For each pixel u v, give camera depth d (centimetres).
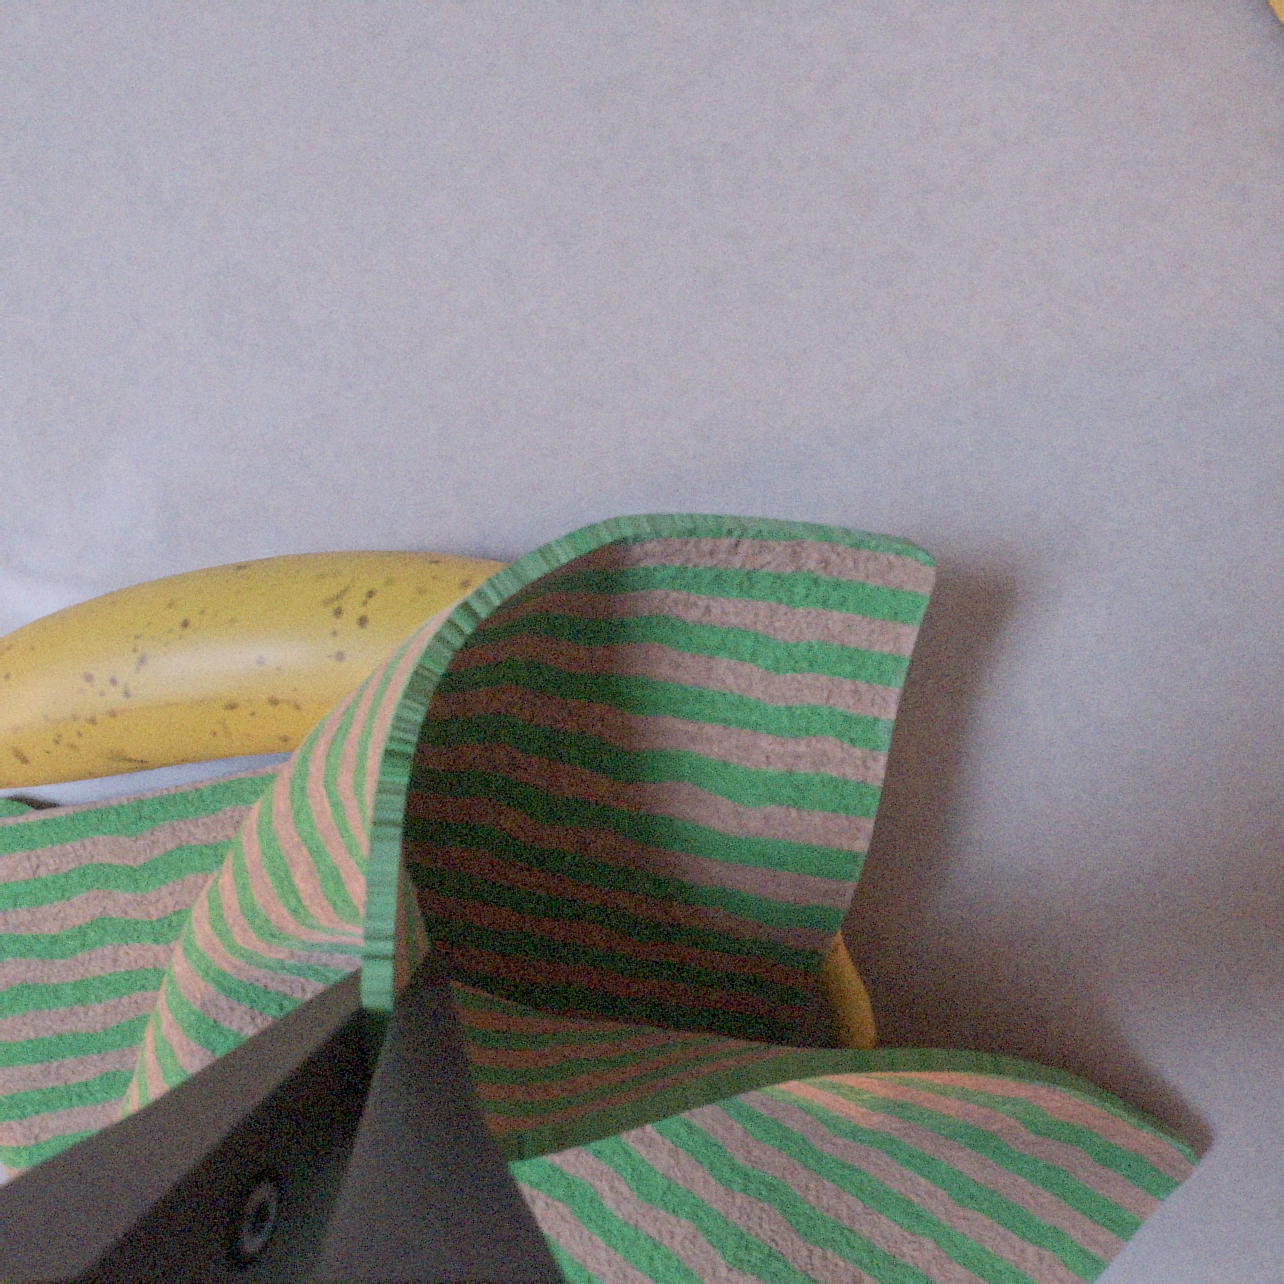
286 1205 9.0
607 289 17.6
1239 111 16.7
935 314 17.2
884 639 14.1
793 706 14.2
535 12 17.5
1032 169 17.0
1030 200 17.0
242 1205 8.2
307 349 18.0
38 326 18.4
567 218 17.6
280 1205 8.8
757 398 17.5
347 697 12.9
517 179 17.6
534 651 13.8
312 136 17.9
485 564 15.7
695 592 13.4
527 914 15.8
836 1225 17.0
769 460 17.5
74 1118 18.0
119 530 18.4
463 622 11.2
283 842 12.9
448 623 11.1
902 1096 15.8
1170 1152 16.7
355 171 17.9
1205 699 17.1
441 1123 8.1
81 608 15.9
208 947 14.6
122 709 15.2
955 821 17.5
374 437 18.0
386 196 17.8
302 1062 9.2
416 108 17.7
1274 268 16.7
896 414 17.3
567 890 15.3
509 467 17.8
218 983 14.9
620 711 14.1
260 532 18.2
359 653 14.6
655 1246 16.5
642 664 13.9
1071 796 17.3
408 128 17.8
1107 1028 17.4
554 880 15.3
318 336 18.0
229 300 18.1
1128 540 17.1
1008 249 17.0
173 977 15.2
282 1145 8.9
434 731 14.4
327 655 14.7
